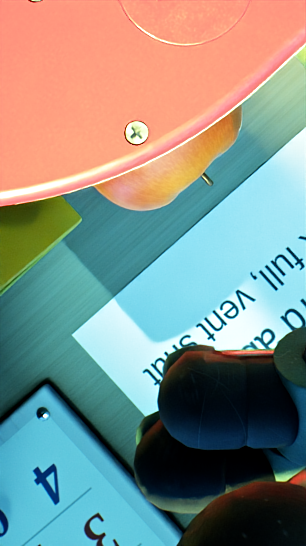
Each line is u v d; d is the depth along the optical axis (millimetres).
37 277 842
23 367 857
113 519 856
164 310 827
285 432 178
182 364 180
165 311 827
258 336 817
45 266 839
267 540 132
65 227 645
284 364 179
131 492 850
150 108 281
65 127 281
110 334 838
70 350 848
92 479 853
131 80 281
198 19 280
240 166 798
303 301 806
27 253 609
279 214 798
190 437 178
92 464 851
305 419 178
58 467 857
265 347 818
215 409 177
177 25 280
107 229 825
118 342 838
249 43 280
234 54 280
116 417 850
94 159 281
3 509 872
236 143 796
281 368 178
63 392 855
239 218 804
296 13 279
